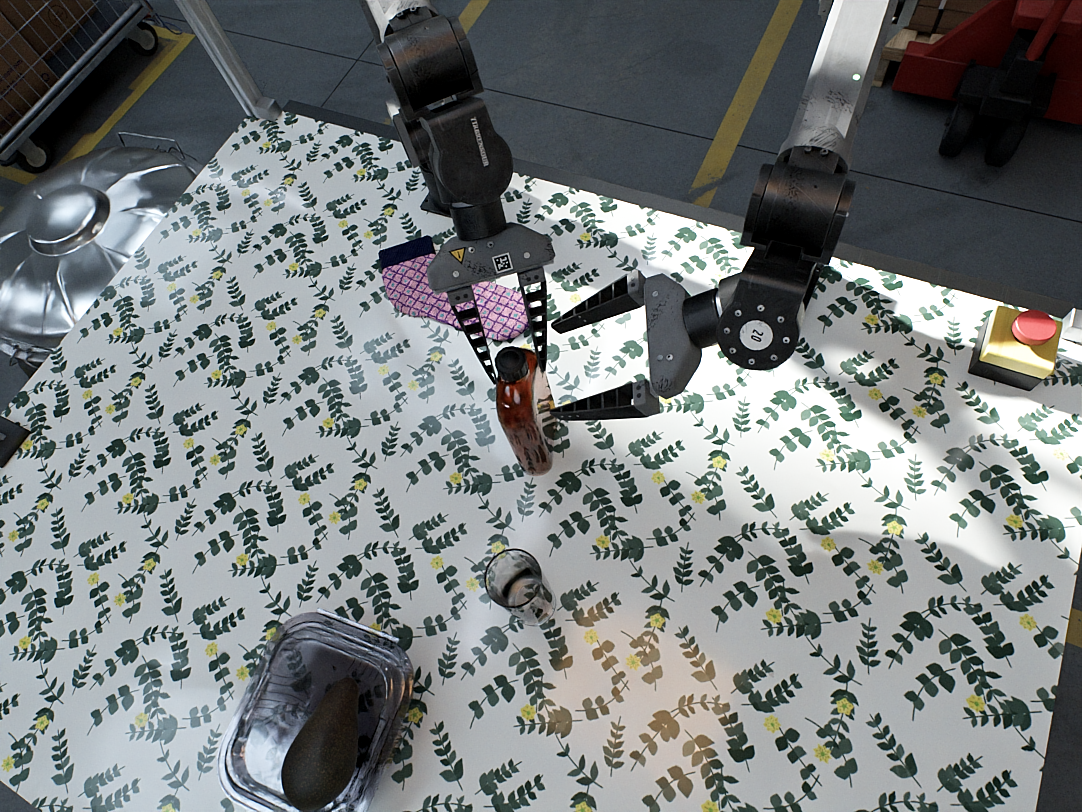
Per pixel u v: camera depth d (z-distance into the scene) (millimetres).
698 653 734
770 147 2145
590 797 690
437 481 864
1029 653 692
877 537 761
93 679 814
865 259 921
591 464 845
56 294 1285
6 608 870
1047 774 1354
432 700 751
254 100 1188
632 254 974
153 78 2739
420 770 723
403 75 551
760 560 767
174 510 898
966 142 2049
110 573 871
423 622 789
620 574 782
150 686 801
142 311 1056
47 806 759
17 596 875
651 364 611
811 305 899
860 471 795
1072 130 2015
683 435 845
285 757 638
